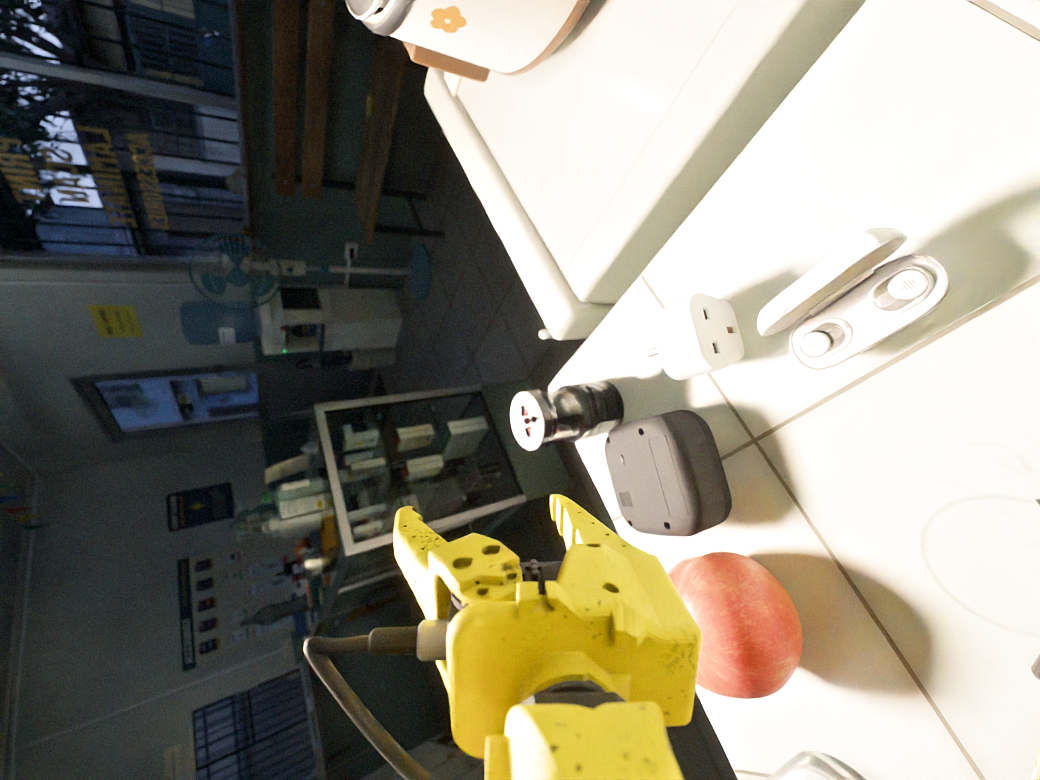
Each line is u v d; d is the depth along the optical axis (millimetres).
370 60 1979
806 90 233
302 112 2053
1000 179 178
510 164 476
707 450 287
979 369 190
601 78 354
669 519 289
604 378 390
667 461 284
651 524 306
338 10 1743
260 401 3835
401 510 184
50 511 3416
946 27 186
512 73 411
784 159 247
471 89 528
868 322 205
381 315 3024
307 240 2649
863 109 214
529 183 451
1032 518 181
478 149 540
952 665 208
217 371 3278
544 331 516
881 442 223
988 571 194
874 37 207
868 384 225
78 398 3004
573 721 75
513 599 115
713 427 304
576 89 379
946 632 209
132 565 3442
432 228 2652
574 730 72
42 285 2262
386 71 1809
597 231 377
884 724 235
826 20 247
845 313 213
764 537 282
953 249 193
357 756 3358
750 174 263
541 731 72
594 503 1663
